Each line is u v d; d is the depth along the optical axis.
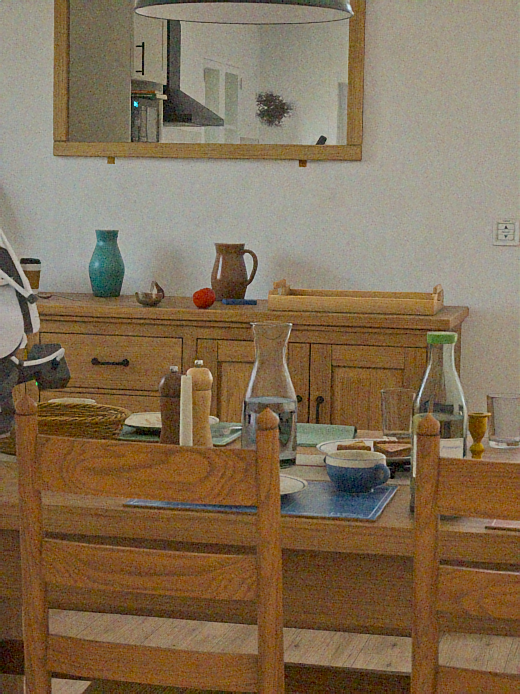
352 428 3.206
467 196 4.864
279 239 5.003
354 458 2.665
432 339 2.431
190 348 4.598
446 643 4.496
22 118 5.152
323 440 3.127
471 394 4.915
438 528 2.093
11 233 5.196
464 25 4.820
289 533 2.413
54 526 2.495
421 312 4.516
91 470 2.156
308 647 4.434
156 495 2.134
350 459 2.577
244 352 4.564
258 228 5.015
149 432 3.182
